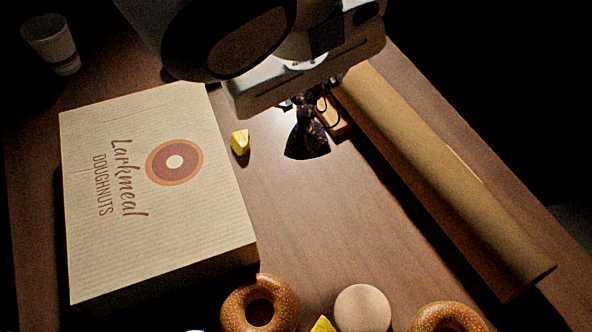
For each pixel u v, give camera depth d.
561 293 0.593
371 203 0.681
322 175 0.713
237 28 0.298
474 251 0.570
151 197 0.616
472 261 0.580
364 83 0.716
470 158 0.726
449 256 0.628
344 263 0.625
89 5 0.985
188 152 0.660
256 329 0.547
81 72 0.869
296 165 0.726
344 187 0.699
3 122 0.797
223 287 0.609
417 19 1.411
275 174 0.717
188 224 0.590
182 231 0.584
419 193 0.636
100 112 0.712
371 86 0.709
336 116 0.761
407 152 0.645
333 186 0.701
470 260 0.584
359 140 0.754
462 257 0.626
